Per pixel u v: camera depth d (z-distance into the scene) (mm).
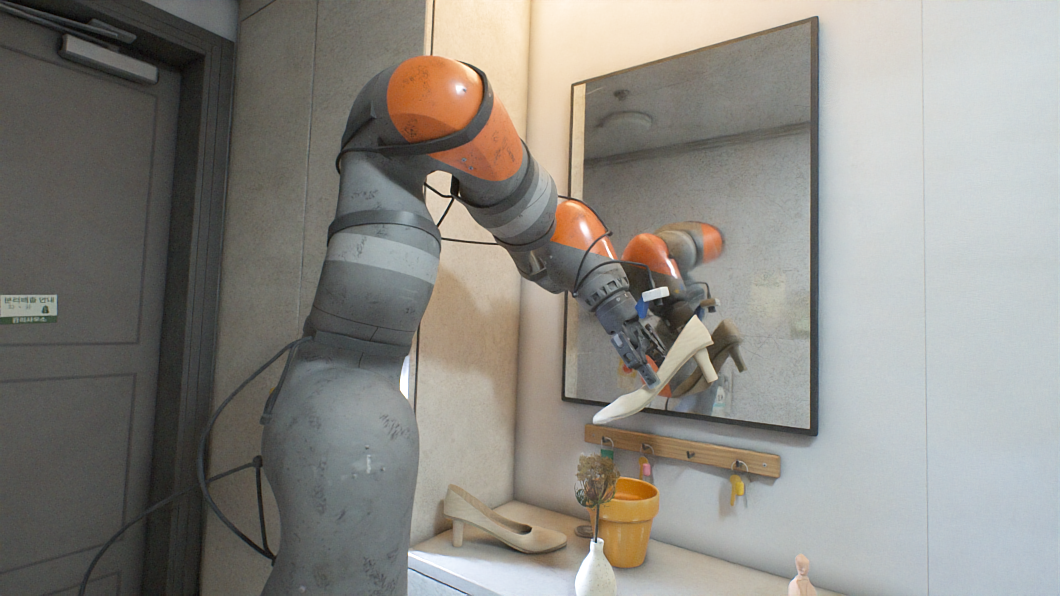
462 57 1099
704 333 856
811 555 881
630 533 902
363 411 528
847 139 892
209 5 1432
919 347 815
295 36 1299
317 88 1224
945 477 786
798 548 893
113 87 1371
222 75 1449
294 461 500
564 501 1166
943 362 797
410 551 949
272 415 554
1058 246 732
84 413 1318
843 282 881
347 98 1151
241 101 1445
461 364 1092
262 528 581
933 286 810
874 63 876
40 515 1248
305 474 494
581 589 766
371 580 522
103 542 1349
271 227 1304
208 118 1418
